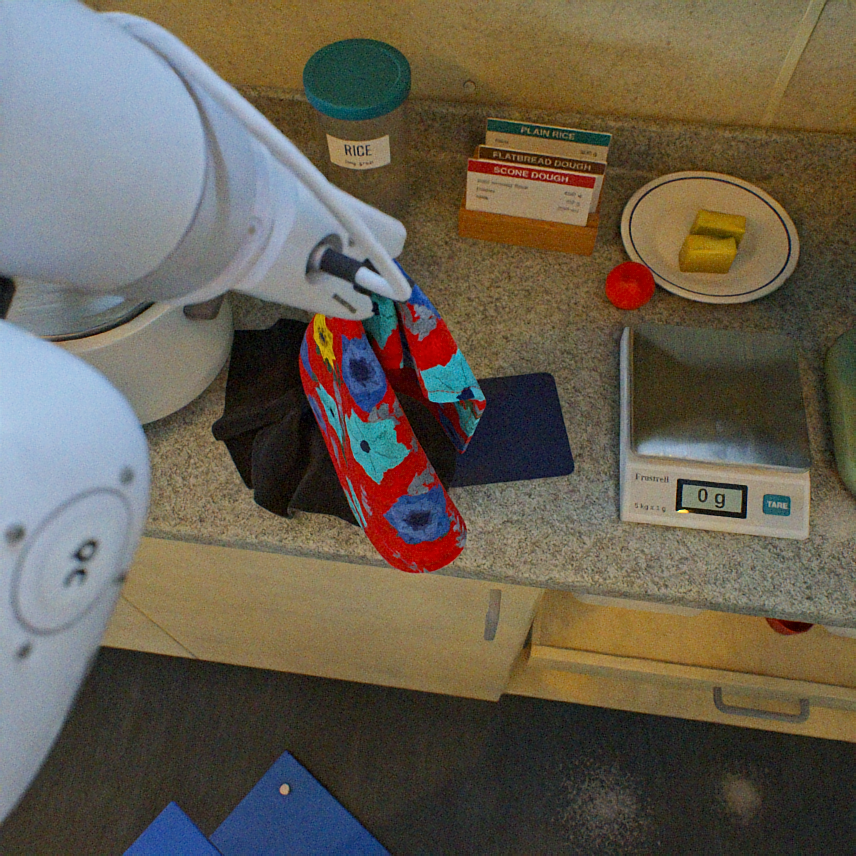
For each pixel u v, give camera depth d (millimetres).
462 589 882
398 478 525
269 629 1189
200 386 828
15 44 157
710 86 936
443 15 904
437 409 608
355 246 300
